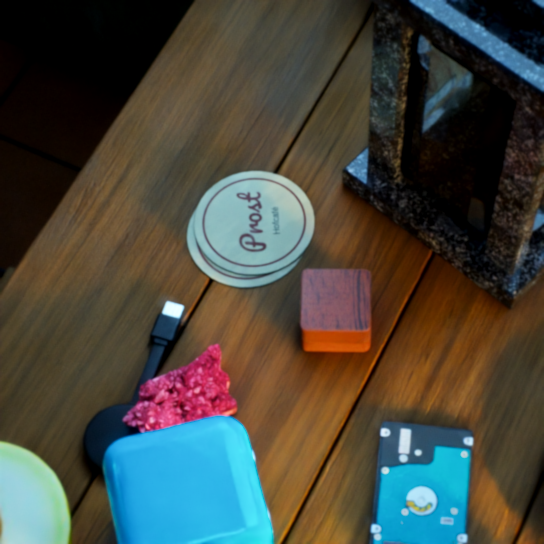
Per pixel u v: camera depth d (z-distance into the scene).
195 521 0.850
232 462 0.867
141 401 1.042
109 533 1.021
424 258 1.118
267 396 1.067
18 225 2.015
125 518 0.855
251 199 1.147
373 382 1.069
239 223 1.136
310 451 1.045
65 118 2.100
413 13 0.883
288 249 1.123
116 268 1.125
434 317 1.093
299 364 1.079
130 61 2.037
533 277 1.081
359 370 1.074
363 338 1.058
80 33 2.037
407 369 1.073
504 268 1.079
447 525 1.007
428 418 1.054
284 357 1.082
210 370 1.054
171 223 1.143
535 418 1.050
